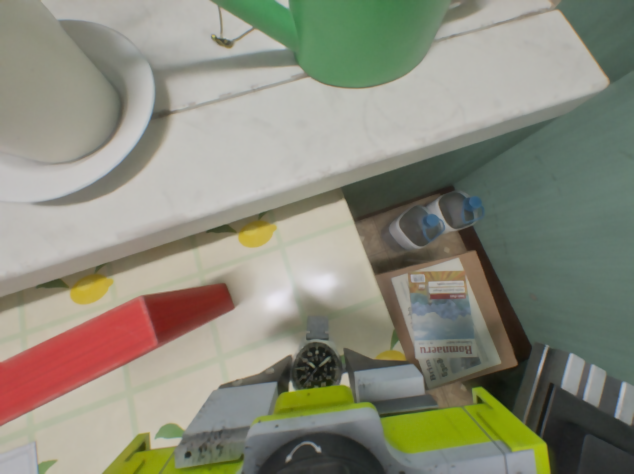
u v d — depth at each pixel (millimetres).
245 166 163
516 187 706
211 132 168
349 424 78
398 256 1024
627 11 243
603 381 212
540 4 202
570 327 686
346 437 77
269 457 75
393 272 574
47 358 131
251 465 75
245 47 185
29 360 130
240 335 250
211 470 84
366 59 153
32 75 109
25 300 252
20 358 130
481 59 188
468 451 82
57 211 153
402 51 155
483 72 185
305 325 254
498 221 815
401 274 573
